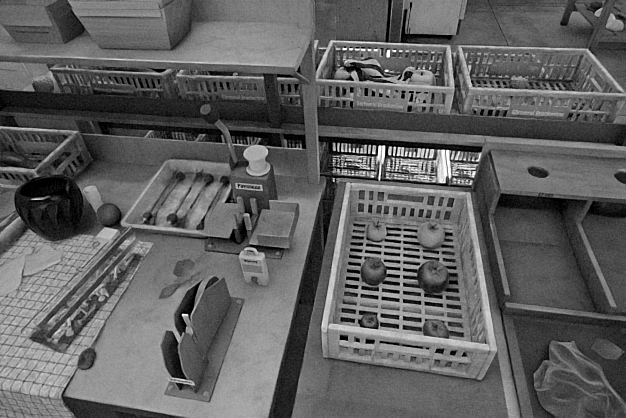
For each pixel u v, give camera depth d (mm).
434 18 4051
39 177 1019
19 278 939
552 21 4494
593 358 765
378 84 1121
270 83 1093
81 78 1390
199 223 1059
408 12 4053
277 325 845
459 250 961
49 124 2915
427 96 1222
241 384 756
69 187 990
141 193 1173
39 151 1284
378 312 845
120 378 772
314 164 1127
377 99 1159
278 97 1143
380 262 880
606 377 738
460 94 1198
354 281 904
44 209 946
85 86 1289
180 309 716
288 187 1173
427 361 764
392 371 766
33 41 857
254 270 880
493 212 974
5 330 850
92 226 1079
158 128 1783
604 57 3770
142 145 1226
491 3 5012
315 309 870
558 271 915
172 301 896
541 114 1108
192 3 911
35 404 769
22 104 1325
